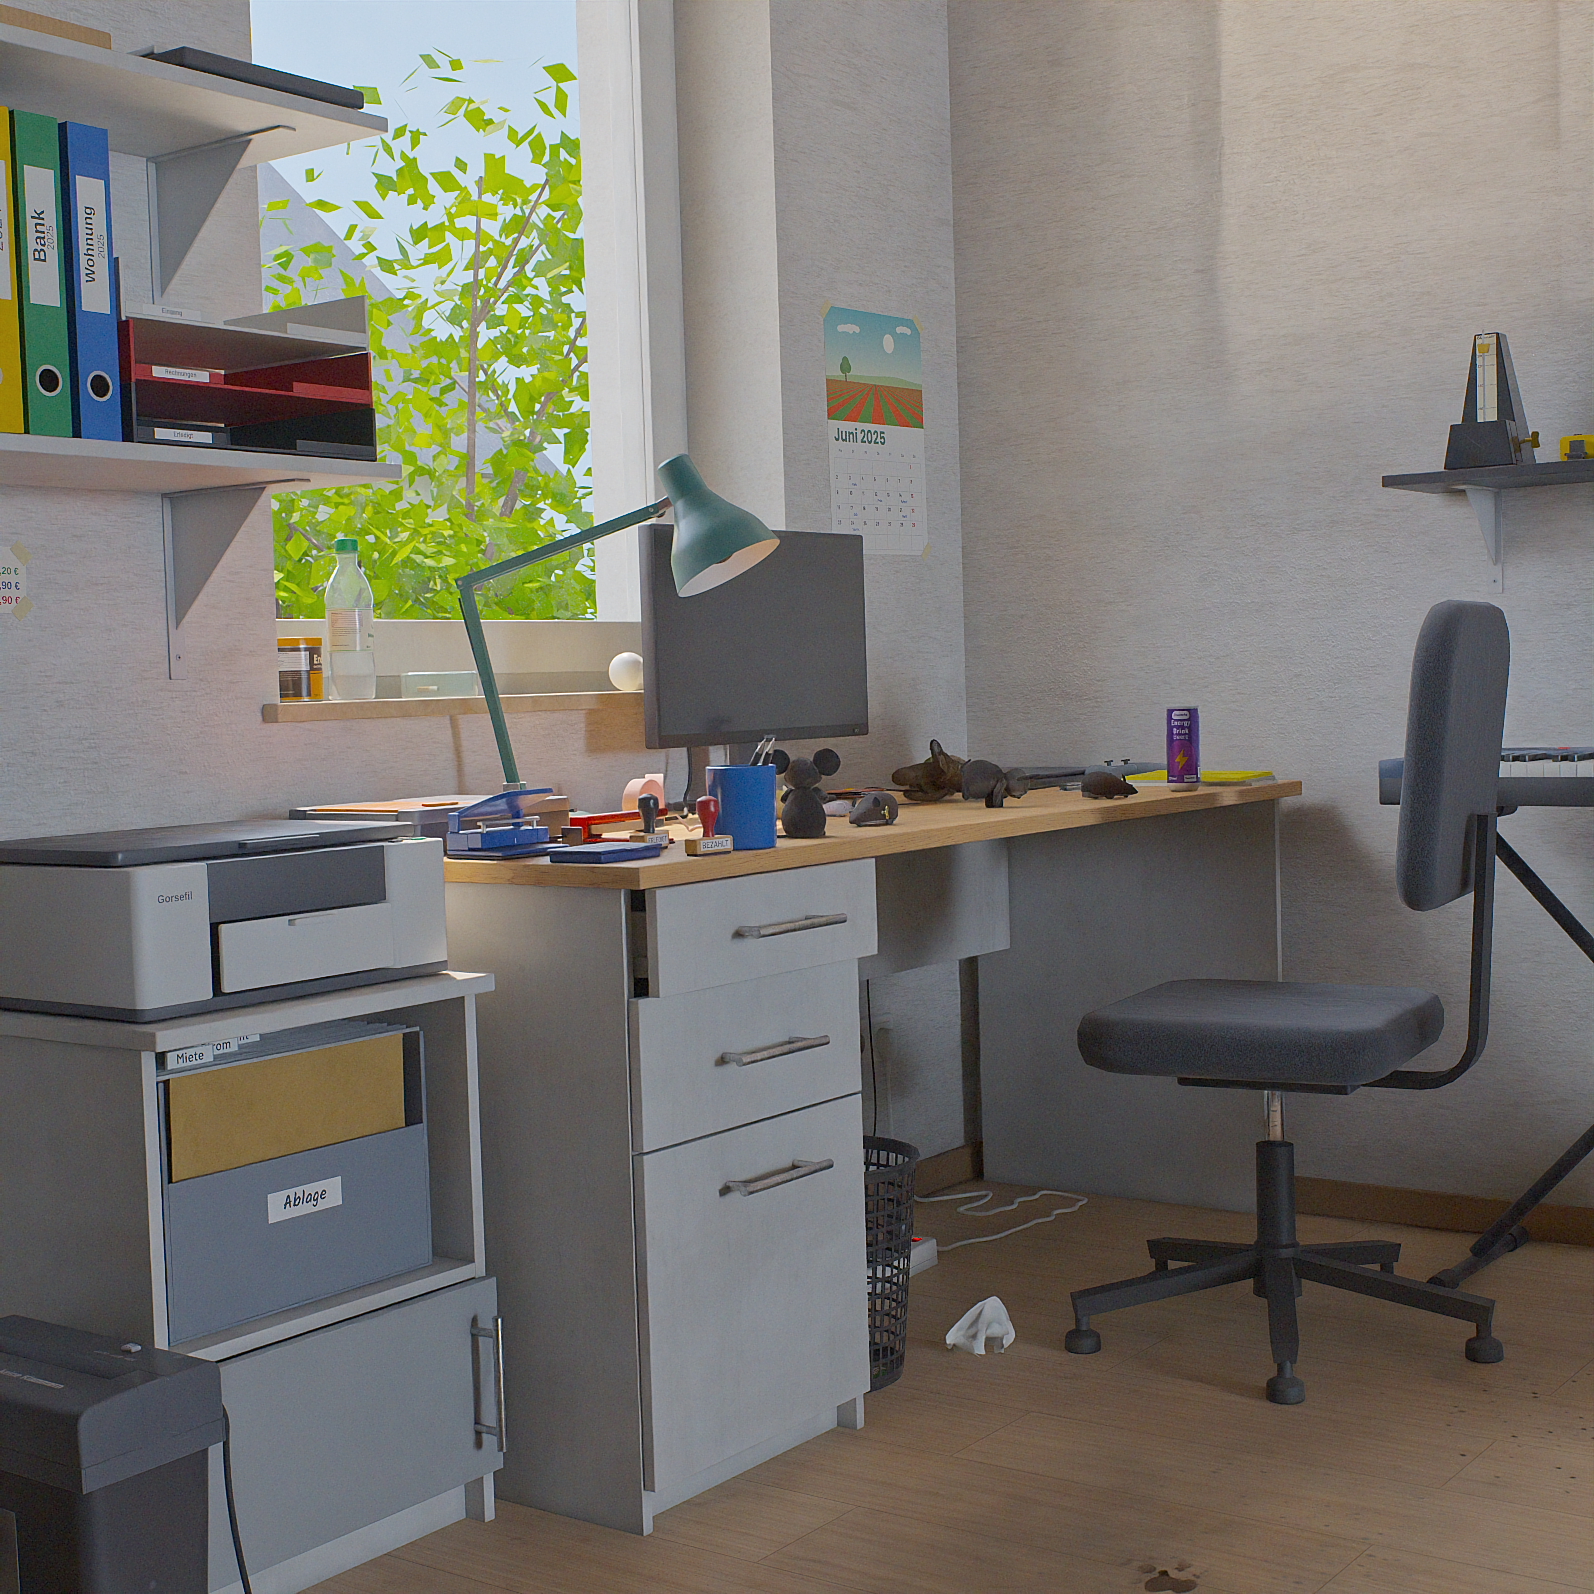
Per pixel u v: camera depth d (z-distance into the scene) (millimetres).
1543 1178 3381
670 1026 2498
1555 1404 2841
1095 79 3995
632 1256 2479
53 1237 2268
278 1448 2284
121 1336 2213
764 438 3786
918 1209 3986
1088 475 4051
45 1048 2257
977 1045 4261
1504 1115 3674
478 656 3085
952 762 3485
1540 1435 2729
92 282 2314
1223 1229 3777
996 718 4193
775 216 3746
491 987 2513
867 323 3961
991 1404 2909
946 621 4175
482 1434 2520
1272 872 3820
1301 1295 3149
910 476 4074
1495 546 3623
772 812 2622
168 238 2728
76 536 2652
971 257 4166
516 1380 2594
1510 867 3410
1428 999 3157
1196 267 3903
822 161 3852
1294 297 3802
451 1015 2533
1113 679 4046
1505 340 3482
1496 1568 2334
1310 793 3838
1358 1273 3093
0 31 2223
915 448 4086
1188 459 3934
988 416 4165
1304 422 3805
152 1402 2021
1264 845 3825
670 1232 2500
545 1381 2568
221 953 2261
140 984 2193
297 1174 2373
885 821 2983
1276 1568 2352
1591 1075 3588
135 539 2719
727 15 3779
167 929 2213
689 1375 2528
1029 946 4108
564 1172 2531
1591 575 3541
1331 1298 3346
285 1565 2355
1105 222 4001
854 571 3659
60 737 2635
